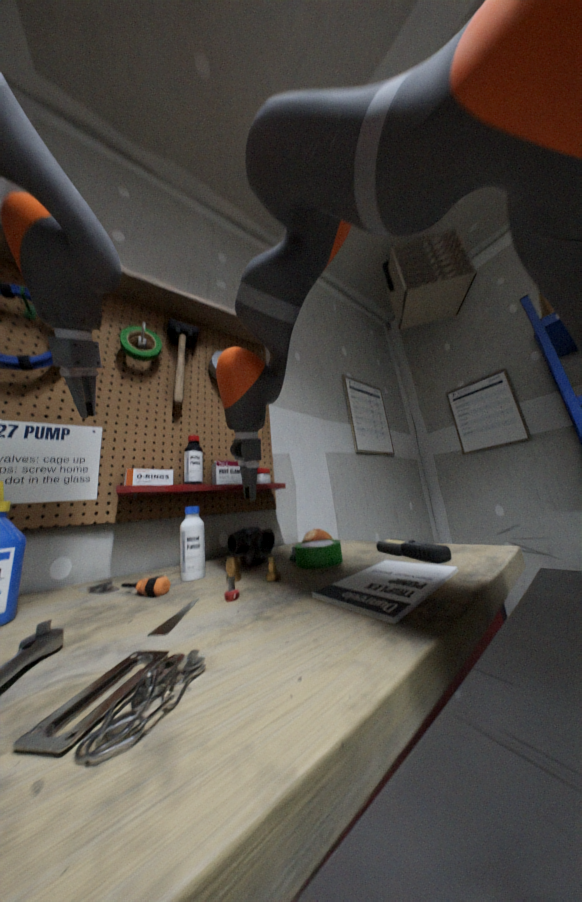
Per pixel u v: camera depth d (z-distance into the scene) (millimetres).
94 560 545
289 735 126
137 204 873
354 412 1345
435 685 182
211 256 1037
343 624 249
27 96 717
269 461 908
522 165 147
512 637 172
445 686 190
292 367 1159
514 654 154
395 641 206
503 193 1151
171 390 751
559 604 207
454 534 1511
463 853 68
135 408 672
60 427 554
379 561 491
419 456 1729
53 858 81
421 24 678
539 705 115
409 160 201
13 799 100
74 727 134
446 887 62
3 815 94
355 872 67
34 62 665
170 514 656
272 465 911
